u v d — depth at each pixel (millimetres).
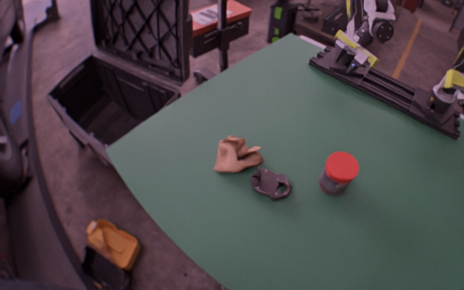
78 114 1043
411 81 2682
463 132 794
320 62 892
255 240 387
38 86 1108
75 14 2250
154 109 1242
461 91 377
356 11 817
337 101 788
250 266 340
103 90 1290
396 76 2691
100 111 1211
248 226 407
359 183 552
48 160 756
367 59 703
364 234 442
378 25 637
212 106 643
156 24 1081
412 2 4989
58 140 931
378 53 3056
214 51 2300
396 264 388
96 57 1125
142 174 416
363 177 569
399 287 341
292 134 635
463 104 380
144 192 385
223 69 1661
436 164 645
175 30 1082
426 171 617
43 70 1274
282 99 738
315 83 840
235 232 389
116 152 427
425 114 777
